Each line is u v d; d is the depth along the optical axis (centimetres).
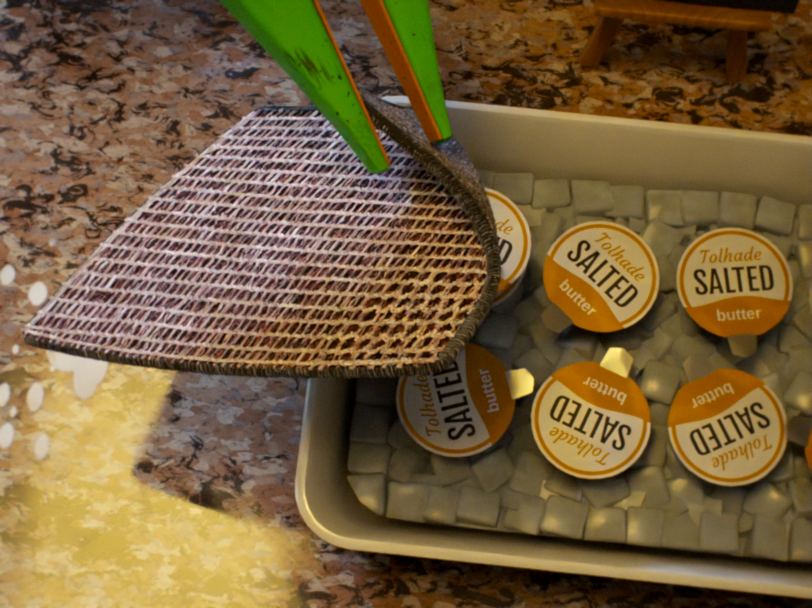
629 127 66.8
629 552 66.3
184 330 55.6
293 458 69.1
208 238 59.5
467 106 66.9
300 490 62.2
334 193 60.5
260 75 74.3
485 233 54.4
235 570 67.7
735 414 64.0
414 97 56.2
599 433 63.7
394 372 51.5
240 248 58.7
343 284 55.6
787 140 66.6
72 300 58.0
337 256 57.3
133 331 55.9
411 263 55.8
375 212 58.9
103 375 70.0
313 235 58.7
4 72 74.2
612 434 63.7
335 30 75.0
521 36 75.0
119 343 55.7
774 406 64.1
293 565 67.8
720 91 74.3
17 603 67.2
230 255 58.7
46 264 71.6
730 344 64.7
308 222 59.5
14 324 70.7
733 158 67.7
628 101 74.1
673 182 69.5
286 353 53.1
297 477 62.4
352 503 67.0
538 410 63.9
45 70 74.3
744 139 66.7
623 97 74.1
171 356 54.0
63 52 74.6
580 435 63.7
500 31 75.1
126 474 68.8
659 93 74.2
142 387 70.0
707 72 74.5
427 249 56.2
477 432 63.7
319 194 60.9
